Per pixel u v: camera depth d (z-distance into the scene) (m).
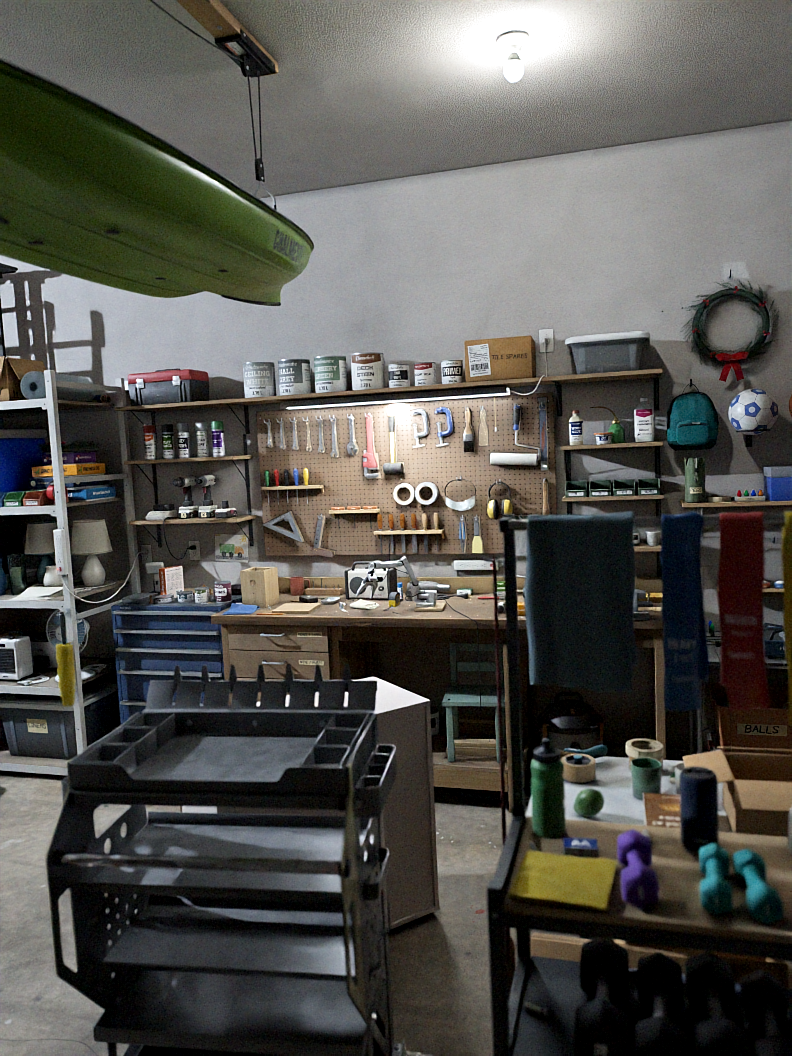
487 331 4.134
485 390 3.963
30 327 4.896
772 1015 1.627
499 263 4.083
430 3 2.543
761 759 2.059
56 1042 2.390
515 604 1.845
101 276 2.241
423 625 3.695
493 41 2.804
